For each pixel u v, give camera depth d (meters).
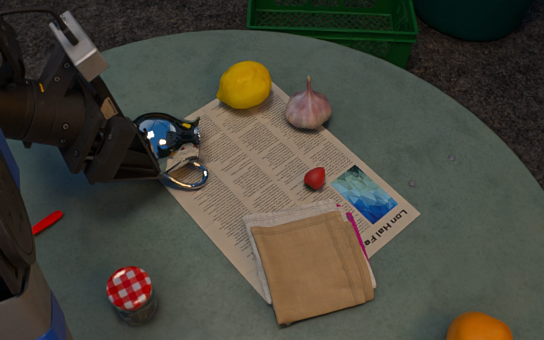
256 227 0.611
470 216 0.651
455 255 0.623
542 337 0.567
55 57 0.516
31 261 0.261
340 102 0.746
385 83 0.766
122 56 0.793
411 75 0.775
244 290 0.600
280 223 0.634
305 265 0.597
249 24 1.915
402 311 0.587
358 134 0.717
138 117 0.636
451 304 0.591
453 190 0.671
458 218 0.650
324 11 2.319
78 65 0.485
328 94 0.754
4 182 0.264
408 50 1.977
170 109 0.738
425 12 2.242
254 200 0.661
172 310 0.587
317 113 0.688
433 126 0.725
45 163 0.690
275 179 0.678
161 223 0.645
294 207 0.651
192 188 0.660
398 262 0.619
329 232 0.619
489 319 0.520
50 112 0.520
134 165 0.602
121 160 0.559
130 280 0.547
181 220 0.647
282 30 1.921
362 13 2.317
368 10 2.305
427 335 0.572
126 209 0.654
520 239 0.634
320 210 0.644
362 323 0.580
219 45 0.805
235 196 0.664
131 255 0.622
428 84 0.766
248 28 1.958
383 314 0.585
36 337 0.266
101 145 0.557
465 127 0.725
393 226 0.643
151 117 0.630
